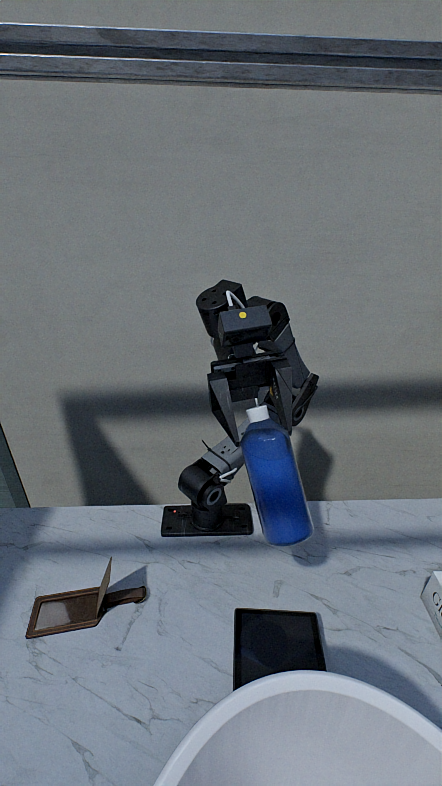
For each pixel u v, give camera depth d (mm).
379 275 887
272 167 768
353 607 610
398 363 1010
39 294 894
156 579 647
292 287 897
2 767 435
